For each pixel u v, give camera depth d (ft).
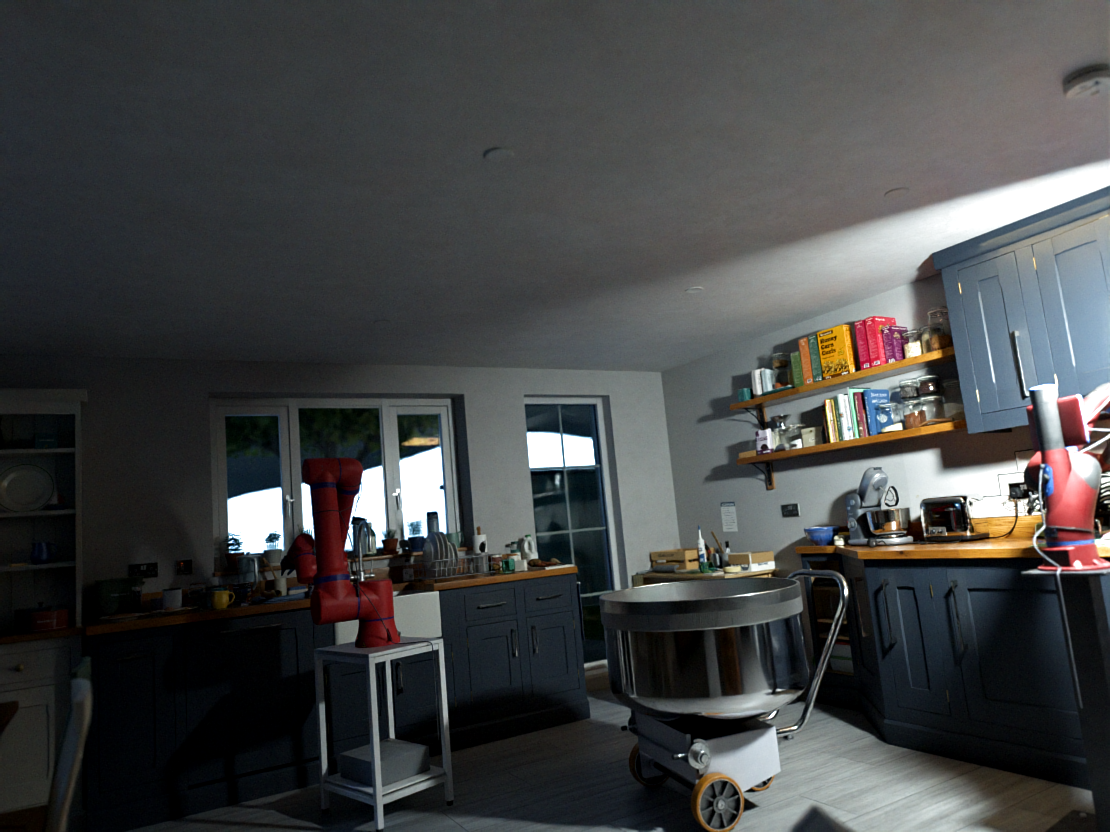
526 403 18.375
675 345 17.141
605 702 16.408
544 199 8.879
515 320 13.895
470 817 10.466
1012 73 7.084
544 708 14.819
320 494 11.369
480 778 12.091
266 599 13.014
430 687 13.820
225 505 14.975
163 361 14.271
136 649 11.652
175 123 6.651
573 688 15.204
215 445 15.026
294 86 6.277
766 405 16.603
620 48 6.169
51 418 13.148
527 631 14.917
